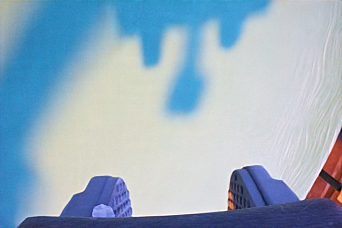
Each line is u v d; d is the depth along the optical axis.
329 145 0.269
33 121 0.176
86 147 0.198
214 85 0.206
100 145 0.201
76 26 0.156
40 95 0.169
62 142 0.190
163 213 0.257
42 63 0.160
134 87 0.188
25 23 0.144
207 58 0.194
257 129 0.242
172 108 0.205
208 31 0.184
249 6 0.183
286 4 0.190
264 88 0.222
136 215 0.248
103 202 0.071
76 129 0.189
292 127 0.256
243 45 0.197
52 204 0.213
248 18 0.188
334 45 0.221
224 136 0.234
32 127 0.177
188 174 0.242
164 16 0.170
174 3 0.168
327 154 0.274
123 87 0.185
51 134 0.185
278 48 0.208
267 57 0.209
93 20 0.158
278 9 0.191
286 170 0.285
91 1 0.151
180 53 0.186
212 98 0.211
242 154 0.251
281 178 0.289
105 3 0.155
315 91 0.243
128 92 0.188
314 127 0.262
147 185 0.234
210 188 0.259
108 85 0.181
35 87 0.165
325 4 0.199
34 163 0.191
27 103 0.168
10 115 0.168
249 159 0.257
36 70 0.160
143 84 0.189
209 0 0.173
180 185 0.246
